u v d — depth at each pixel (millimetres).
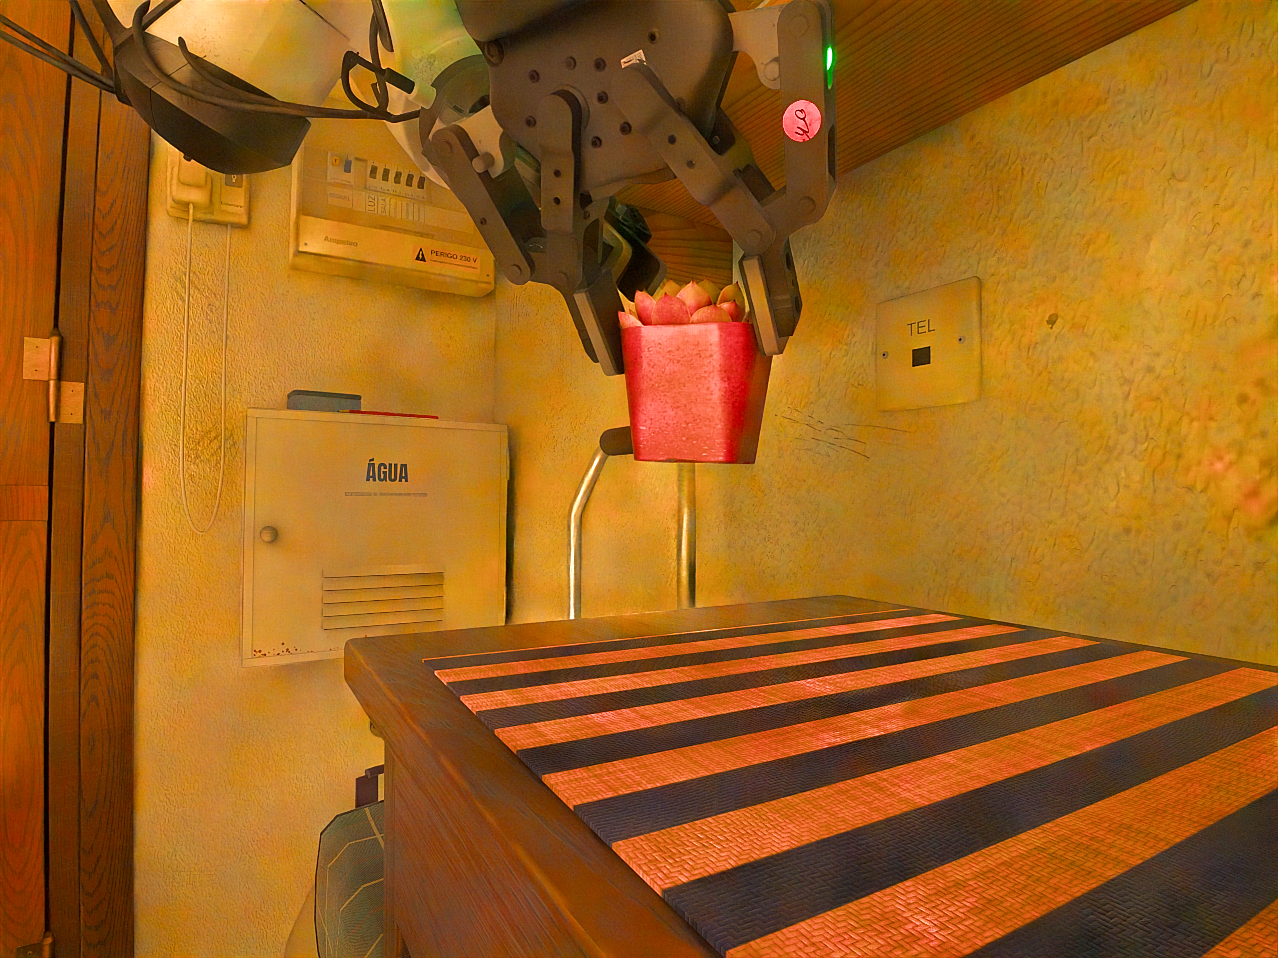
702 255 635
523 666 278
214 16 349
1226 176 326
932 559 464
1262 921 110
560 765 177
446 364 1183
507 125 228
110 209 932
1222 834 140
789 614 419
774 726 209
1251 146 318
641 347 257
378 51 395
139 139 949
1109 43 371
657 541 758
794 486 579
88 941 907
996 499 426
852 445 526
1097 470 376
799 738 198
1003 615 421
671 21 192
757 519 618
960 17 354
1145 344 356
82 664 911
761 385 270
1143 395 357
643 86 198
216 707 1002
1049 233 400
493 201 247
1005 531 421
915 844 137
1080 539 383
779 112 449
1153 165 354
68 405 906
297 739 1057
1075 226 388
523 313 1113
